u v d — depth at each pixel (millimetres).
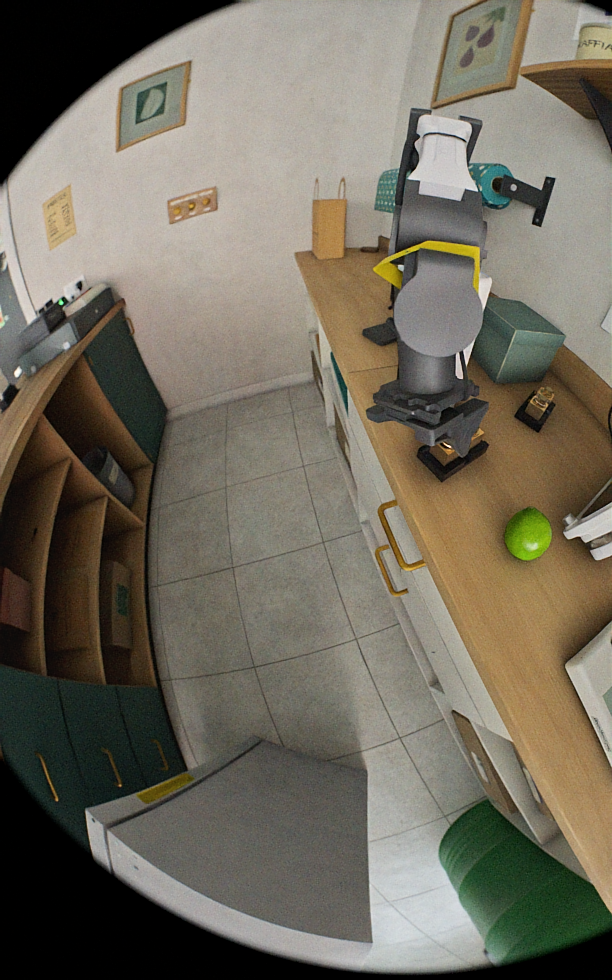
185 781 220
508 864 202
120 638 571
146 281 772
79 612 412
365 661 922
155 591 876
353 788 481
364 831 274
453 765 685
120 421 861
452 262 137
